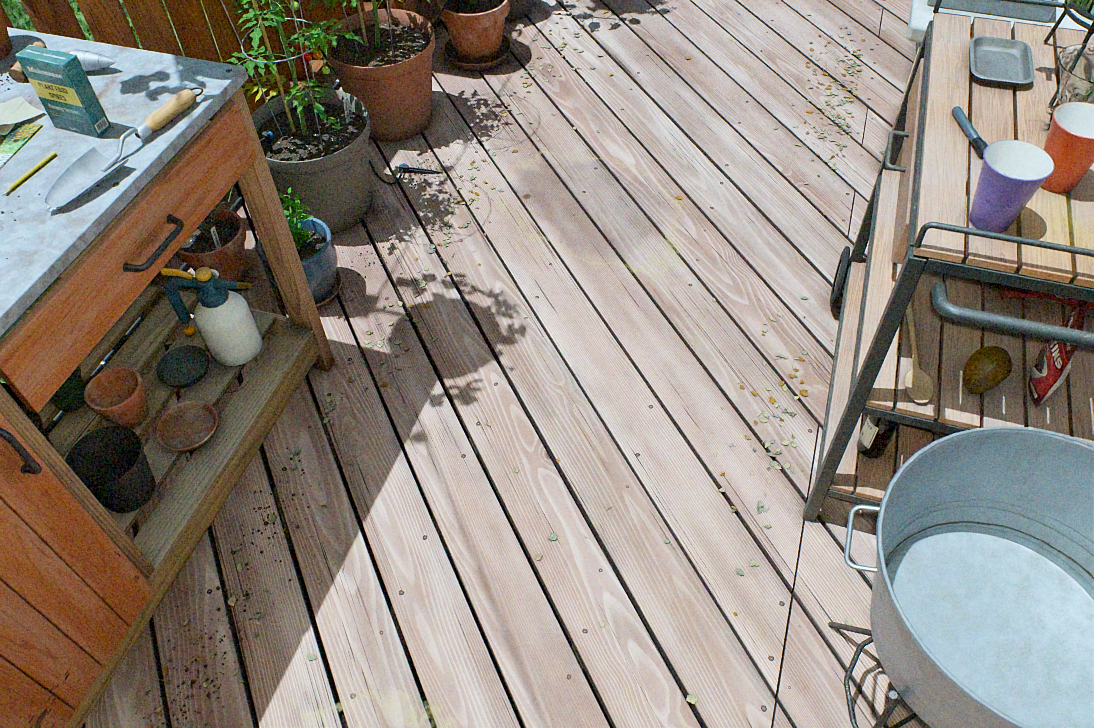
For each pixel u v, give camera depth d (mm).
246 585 1901
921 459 1269
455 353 2313
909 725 1670
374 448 2124
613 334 2351
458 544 1948
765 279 2455
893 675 1260
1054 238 1318
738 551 1917
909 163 1536
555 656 1778
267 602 1873
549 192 2730
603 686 1736
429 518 1994
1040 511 1362
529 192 2733
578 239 2586
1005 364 1560
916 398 1592
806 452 2078
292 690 1750
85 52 1603
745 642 1785
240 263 2449
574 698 1723
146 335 2158
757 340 2310
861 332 1726
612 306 2405
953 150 1463
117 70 1631
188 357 2101
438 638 1811
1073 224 1337
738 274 2471
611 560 1925
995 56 1640
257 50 2292
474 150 2882
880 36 3258
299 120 2555
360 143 2445
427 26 2834
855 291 2193
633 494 2018
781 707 1713
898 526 1348
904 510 1332
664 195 2703
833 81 3076
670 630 1806
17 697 1430
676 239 2573
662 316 2375
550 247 2566
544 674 1755
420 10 3234
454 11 3076
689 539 1940
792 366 2249
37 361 1312
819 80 3083
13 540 1346
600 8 3453
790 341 2304
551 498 2018
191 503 1841
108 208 1375
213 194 1627
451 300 2439
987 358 1567
